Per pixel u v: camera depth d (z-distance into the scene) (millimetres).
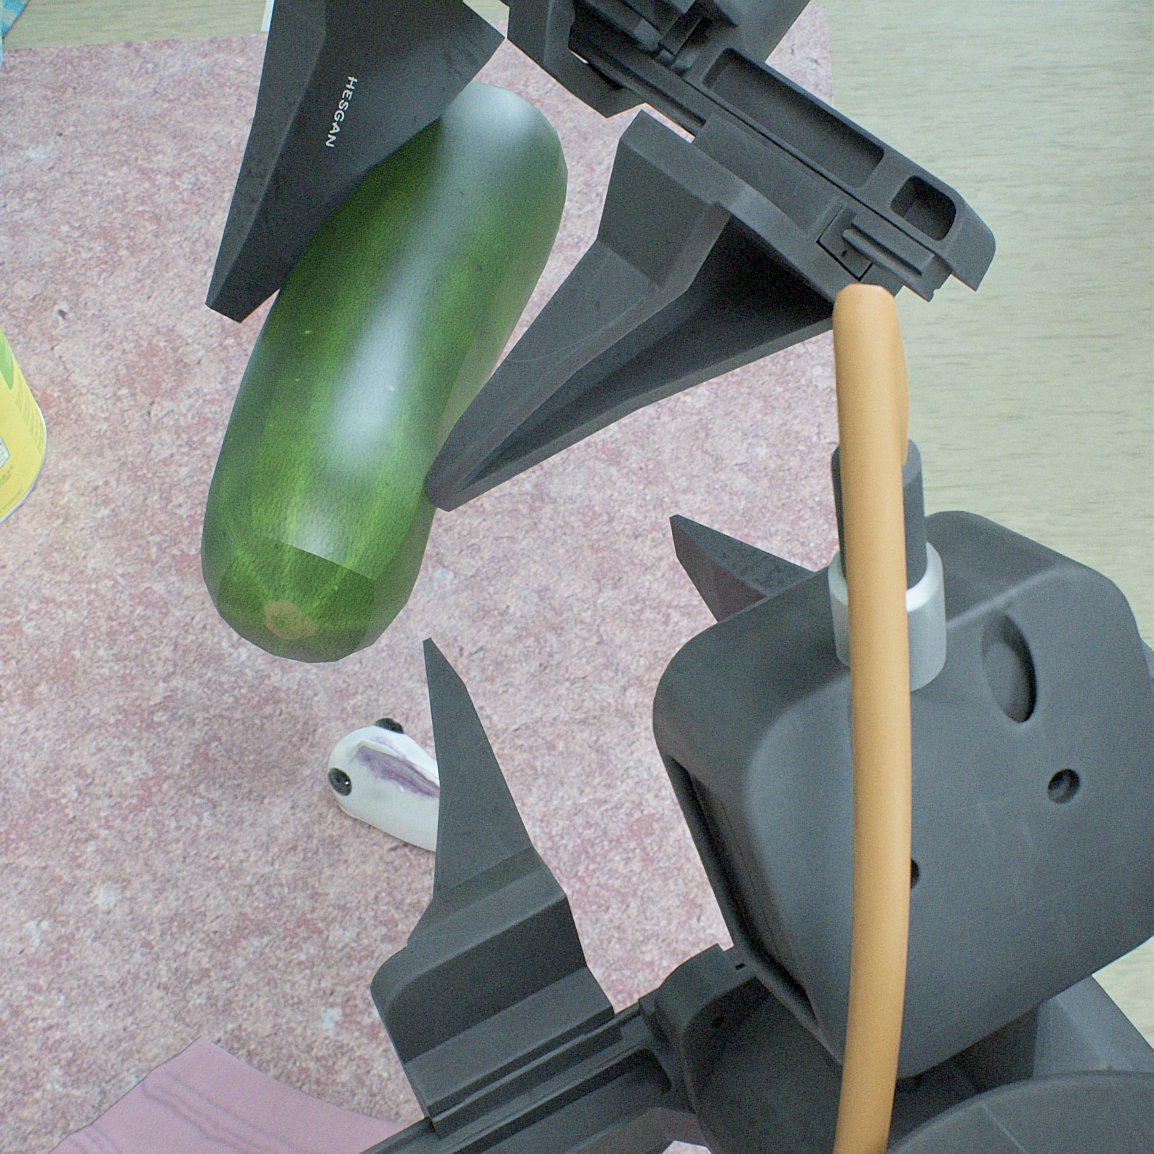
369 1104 598
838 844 216
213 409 733
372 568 361
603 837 636
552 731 656
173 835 647
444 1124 295
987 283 739
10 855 648
